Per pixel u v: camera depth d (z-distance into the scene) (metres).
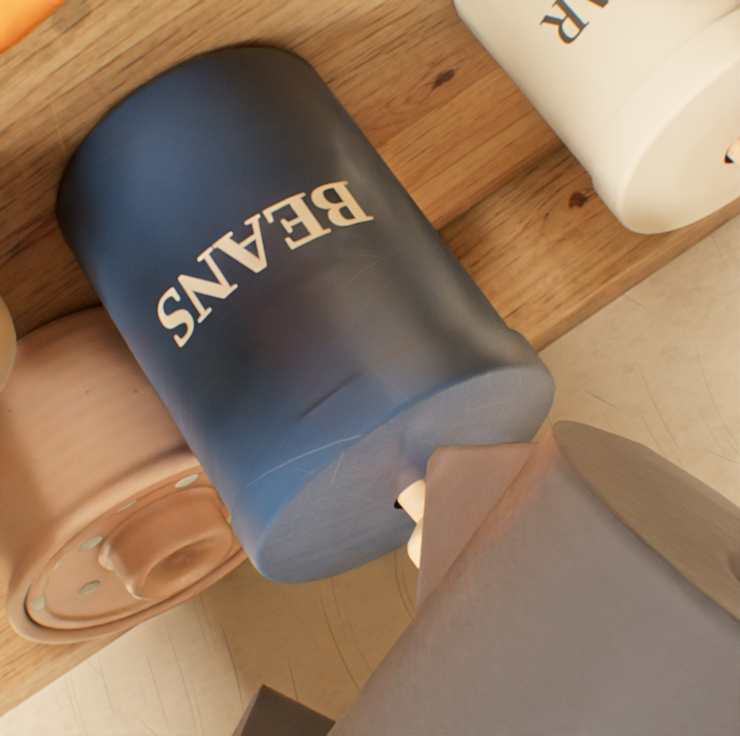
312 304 0.406
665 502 0.052
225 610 0.613
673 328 0.609
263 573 0.430
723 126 0.438
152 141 0.434
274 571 0.432
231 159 0.427
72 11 0.404
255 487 0.405
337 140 0.442
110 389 0.492
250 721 0.124
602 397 0.607
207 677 0.605
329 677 0.594
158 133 0.435
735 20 0.422
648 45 0.429
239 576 0.616
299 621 0.605
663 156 0.436
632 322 0.614
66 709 0.614
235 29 0.448
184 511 0.498
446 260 0.431
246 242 0.416
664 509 0.051
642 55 0.430
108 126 0.442
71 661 0.609
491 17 0.471
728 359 0.600
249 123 0.434
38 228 0.473
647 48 0.429
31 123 0.431
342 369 0.398
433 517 0.103
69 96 0.431
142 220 0.432
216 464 0.423
